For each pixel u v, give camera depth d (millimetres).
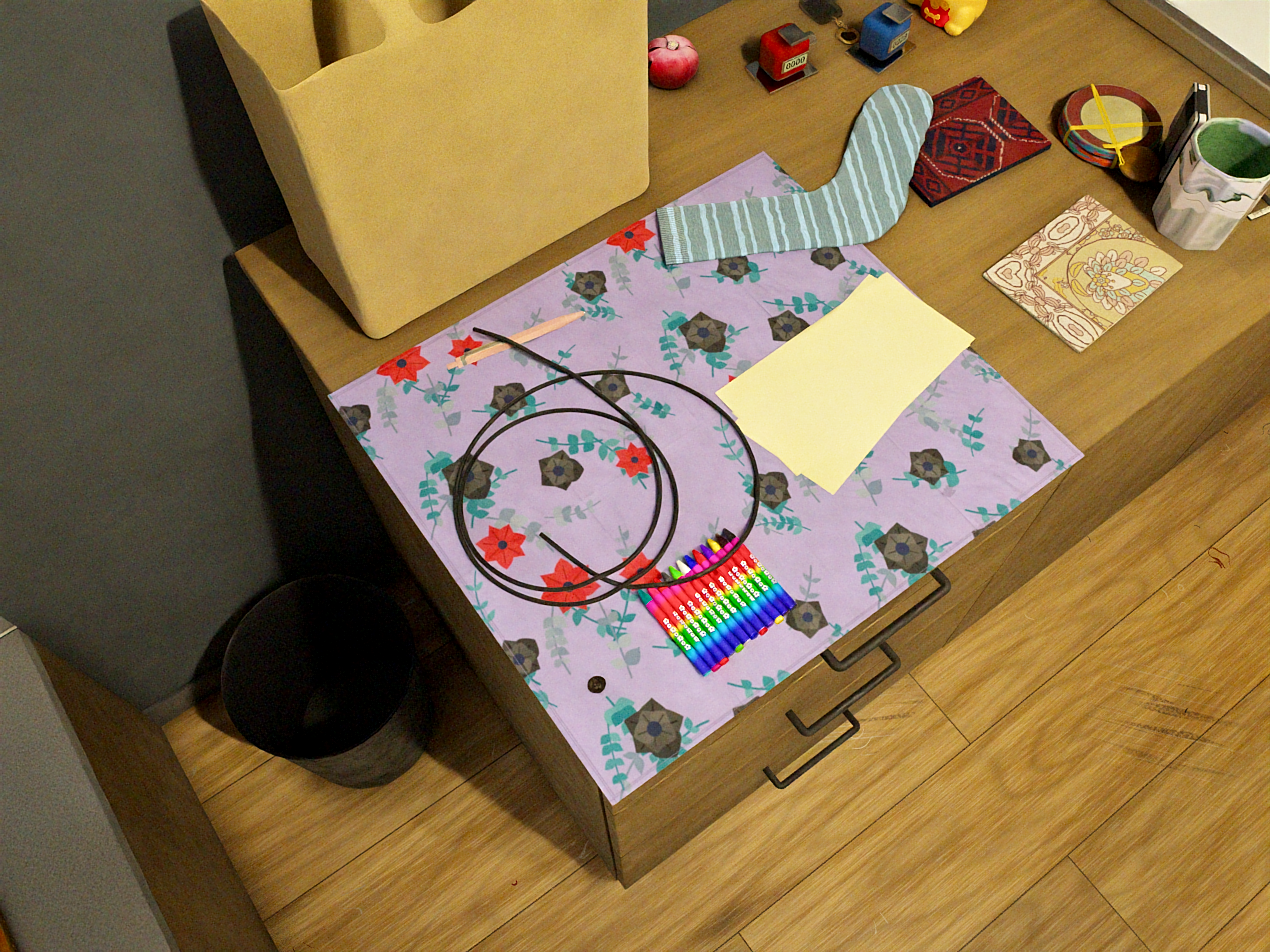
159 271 1081
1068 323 1012
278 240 1068
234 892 1557
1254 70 1138
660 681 854
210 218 1072
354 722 1746
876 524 918
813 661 1077
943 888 1626
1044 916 1606
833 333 1006
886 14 1139
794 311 1024
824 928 1600
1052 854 1648
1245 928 1596
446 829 1670
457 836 1665
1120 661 1794
